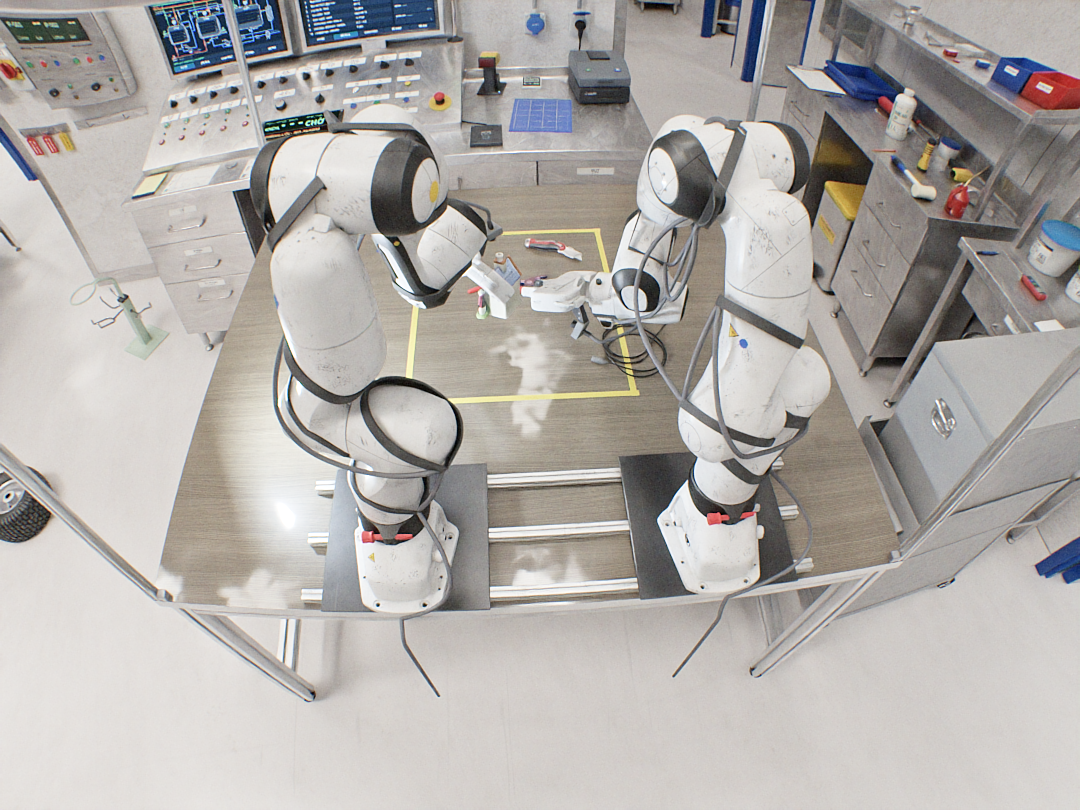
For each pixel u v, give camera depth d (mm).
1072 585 1841
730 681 1751
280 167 582
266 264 1624
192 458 1217
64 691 1641
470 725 1686
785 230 636
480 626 1886
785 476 1184
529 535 1093
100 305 2915
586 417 1281
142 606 1868
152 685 1689
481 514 1113
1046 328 1454
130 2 275
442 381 1344
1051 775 1466
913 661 1727
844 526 1108
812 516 1126
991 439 986
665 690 1745
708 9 5171
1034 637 1728
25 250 3364
